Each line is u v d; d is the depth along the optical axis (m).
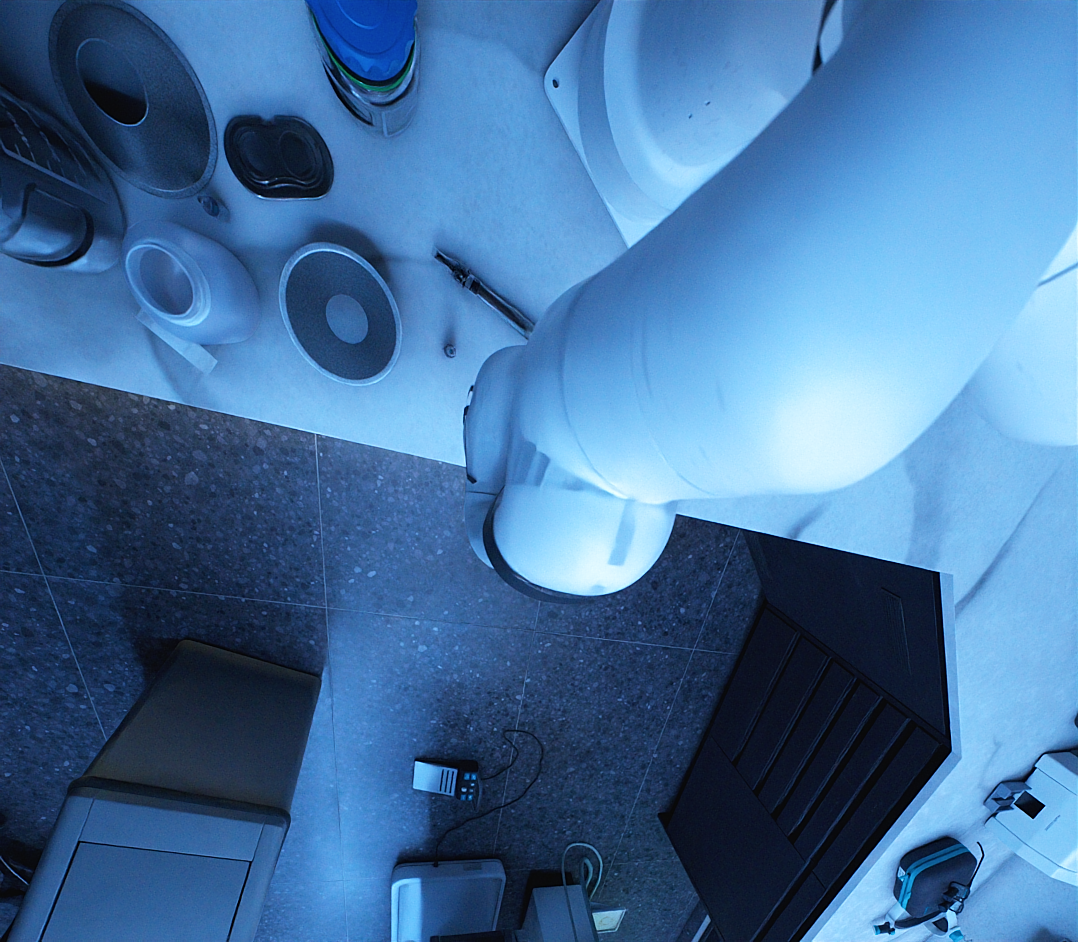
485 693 1.775
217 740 1.185
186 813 1.010
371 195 0.390
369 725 1.729
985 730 1.067
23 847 1.658
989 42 0.089
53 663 1.359
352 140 0.372
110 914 0.928
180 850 0.996
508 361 0.269
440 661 1.657
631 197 0.392
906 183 0.095
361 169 0.381
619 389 0.157
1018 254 0.105
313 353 0.410
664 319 0.130
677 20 0.286
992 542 0.764
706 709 2.107
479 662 1.697
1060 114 0.095
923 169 0.094
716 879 1.981
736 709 1.888
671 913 3.046
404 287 0.426
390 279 0.421
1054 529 0.781
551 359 0.191
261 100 0.351
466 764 1.901
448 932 2.423
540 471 0.215
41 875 0.890
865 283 0.102
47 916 0.886
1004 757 1.154
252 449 1.200
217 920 1.011
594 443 0.186
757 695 1.779
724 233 0.111
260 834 1.072
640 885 2.772
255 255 0.393
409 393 0.469
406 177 0.390
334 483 1.285
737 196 0.109
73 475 1.143
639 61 0.332
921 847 1.309
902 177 0.095
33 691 1.387
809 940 1.504
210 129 0.351
